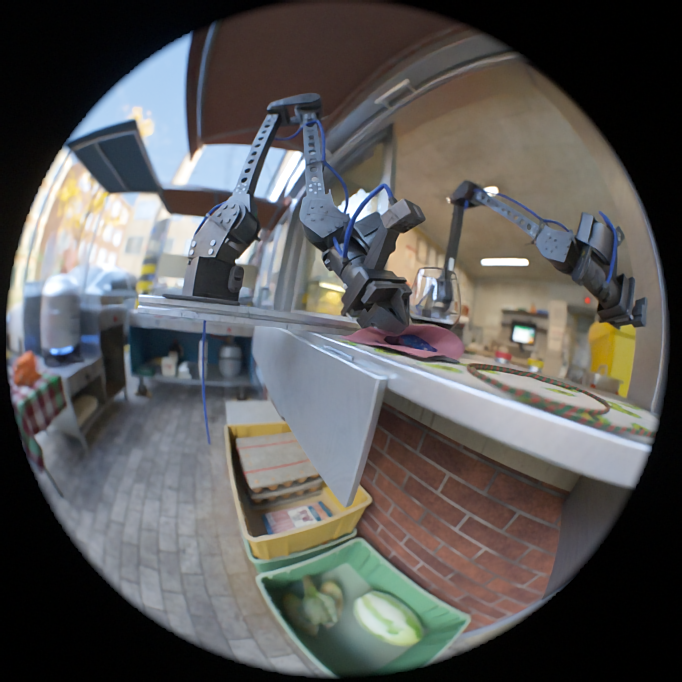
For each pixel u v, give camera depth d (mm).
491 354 1625
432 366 183
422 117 462
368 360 221
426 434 385
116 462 413
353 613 176
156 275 1432
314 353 307
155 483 496
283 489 538
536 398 77
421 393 156
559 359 949
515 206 1085
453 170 1078
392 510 411
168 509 407
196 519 447
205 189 1068
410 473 397
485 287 3406
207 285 269
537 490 134
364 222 274
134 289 2211
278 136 992
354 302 253
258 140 269
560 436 51
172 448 808
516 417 83
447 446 333
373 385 187
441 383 140
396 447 453
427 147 931
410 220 195
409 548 315
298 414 350
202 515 487
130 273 2106
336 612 152
